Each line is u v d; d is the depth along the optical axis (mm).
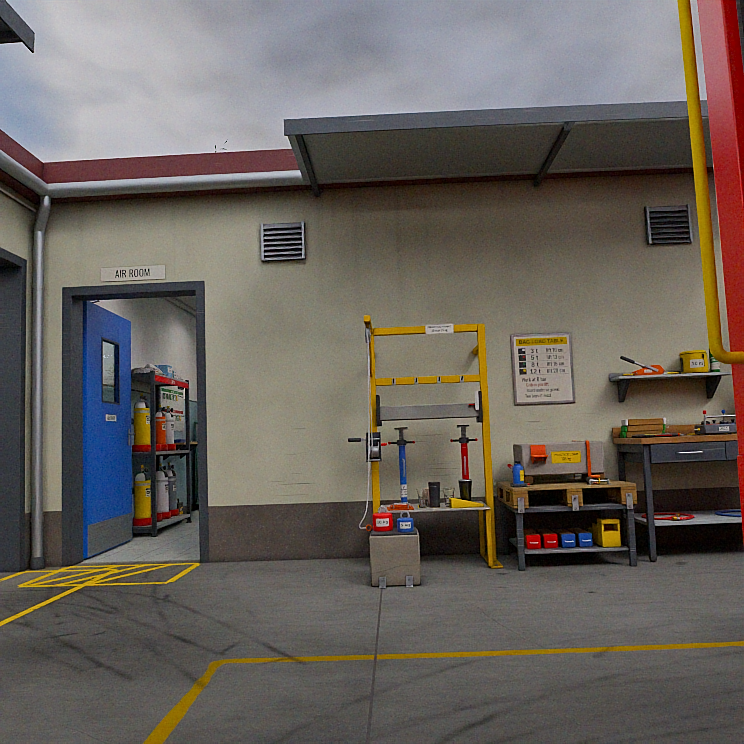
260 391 5282
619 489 4456
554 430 5188
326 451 5226
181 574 4719
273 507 5198
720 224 1495
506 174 5204
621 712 2118
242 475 5229
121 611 3699
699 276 5259
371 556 4112
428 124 4228
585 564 4532
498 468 5175
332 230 5378
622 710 2133
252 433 5255
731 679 2349
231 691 2437
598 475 4529
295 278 5353
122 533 6274
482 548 4950
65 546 5215
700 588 3709
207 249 5395
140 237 5420
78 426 5429
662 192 5327
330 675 2571
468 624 3201
